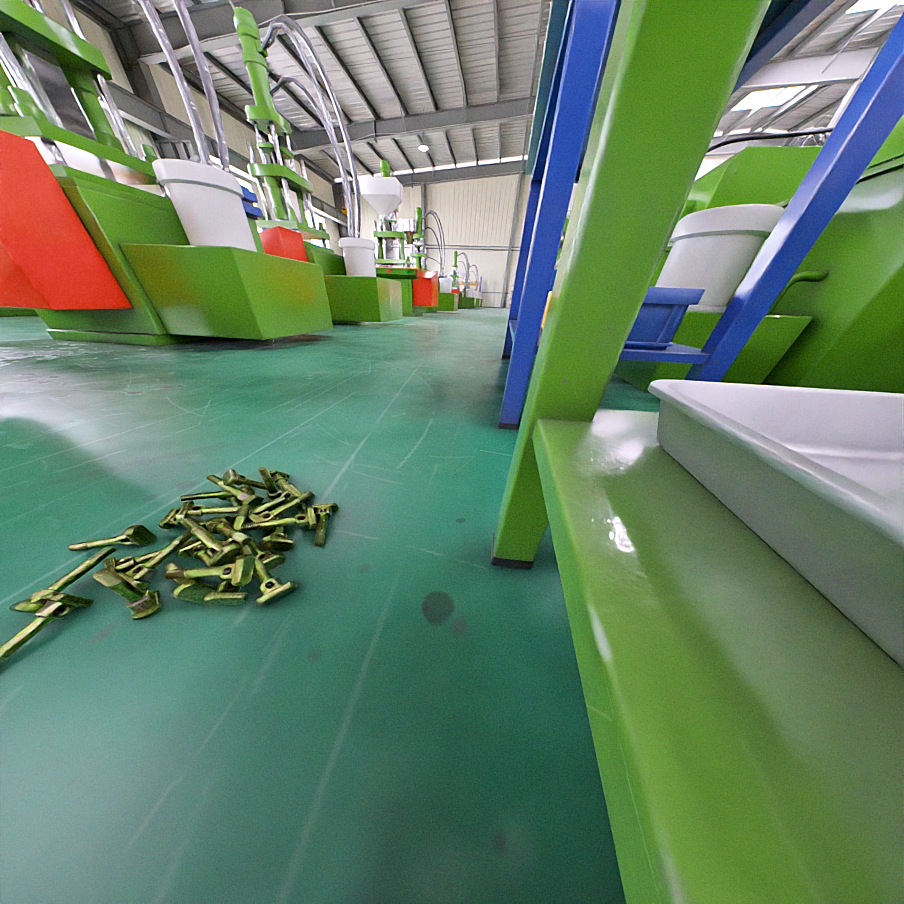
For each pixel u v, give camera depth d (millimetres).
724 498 108
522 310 498
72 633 236
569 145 371
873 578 63
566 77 338
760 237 877
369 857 147
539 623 258
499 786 170
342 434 598
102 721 189
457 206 15037
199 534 284
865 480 132
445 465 500
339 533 347
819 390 148
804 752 50
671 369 926
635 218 125
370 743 184
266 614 256
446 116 9937
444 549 331
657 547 92
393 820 158
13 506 368
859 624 68
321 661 225
